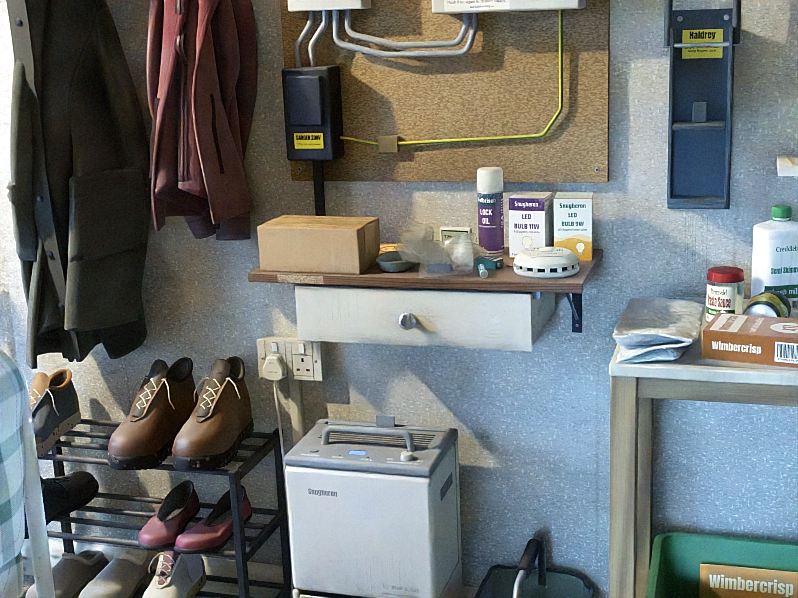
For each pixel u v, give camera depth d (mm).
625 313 2052
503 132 2159
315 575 2248
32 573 2779
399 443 2238
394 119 2216
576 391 2267
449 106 2177
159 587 2380
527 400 2302
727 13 2001
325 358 2404
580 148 2124
